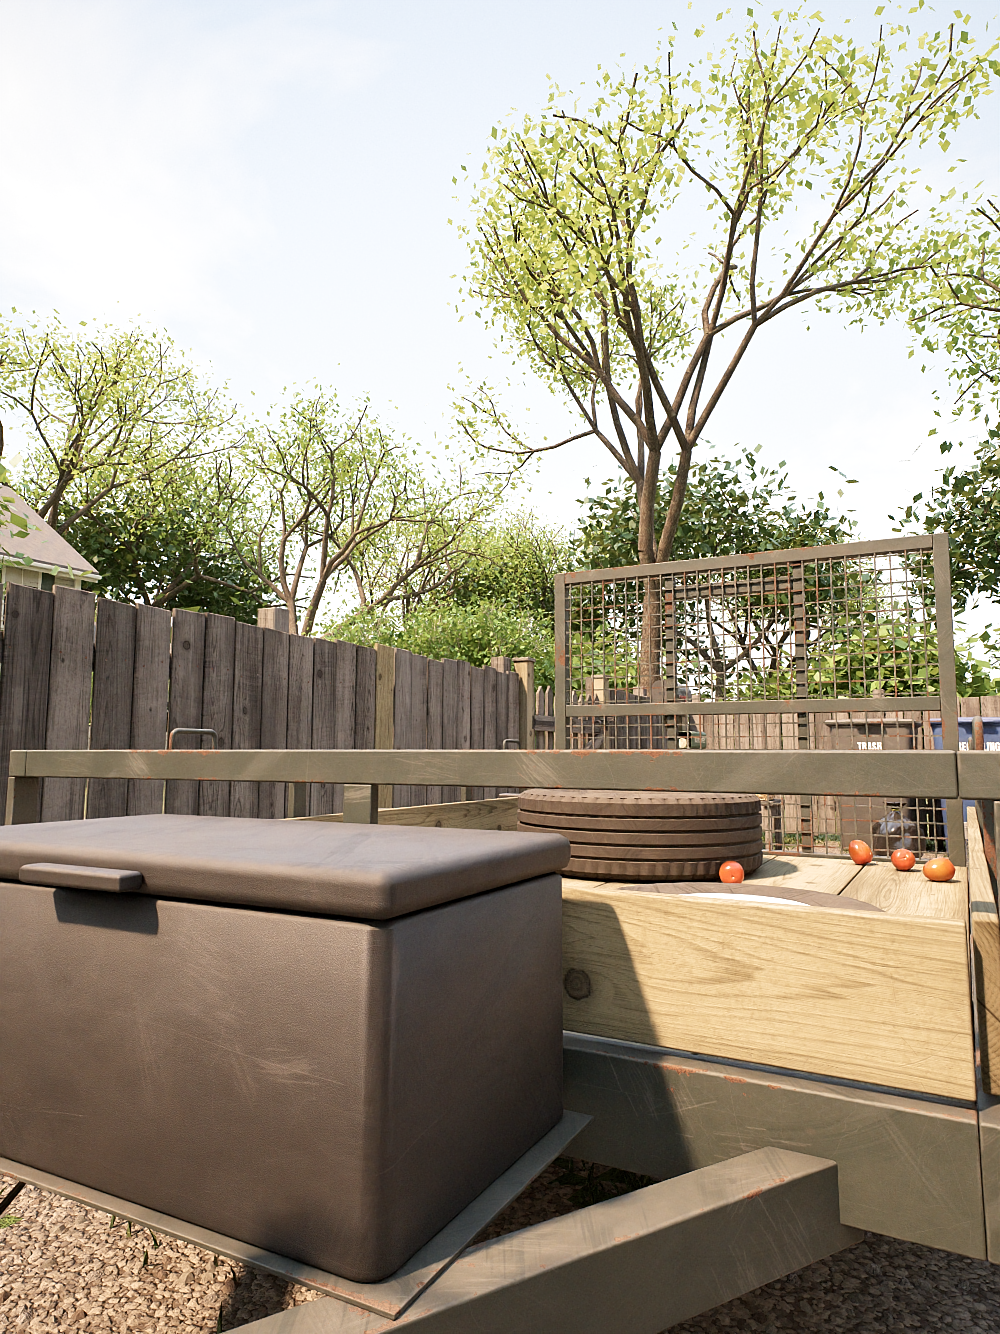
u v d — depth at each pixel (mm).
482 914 673
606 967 849
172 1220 622
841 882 2016
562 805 2058
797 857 2500
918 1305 1184
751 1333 1125
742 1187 678
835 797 7490
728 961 794
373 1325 515
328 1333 508
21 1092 712
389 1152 557
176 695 2836
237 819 989
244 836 788
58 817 2452
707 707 2702
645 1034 824
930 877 2034
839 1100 726
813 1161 722
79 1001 690
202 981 630
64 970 701
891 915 738
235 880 617
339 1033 569
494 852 693
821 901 1193
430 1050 601
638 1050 833
